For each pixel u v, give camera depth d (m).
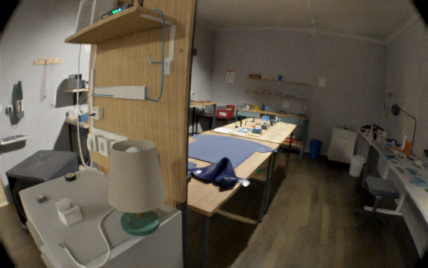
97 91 0.829
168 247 0.652
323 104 4.038
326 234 1.697
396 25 2.074
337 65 3.727
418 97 1.738
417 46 1.625
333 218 1.949
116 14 0.471
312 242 1.607
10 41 1.206
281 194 2.519
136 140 0.595
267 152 1.553
